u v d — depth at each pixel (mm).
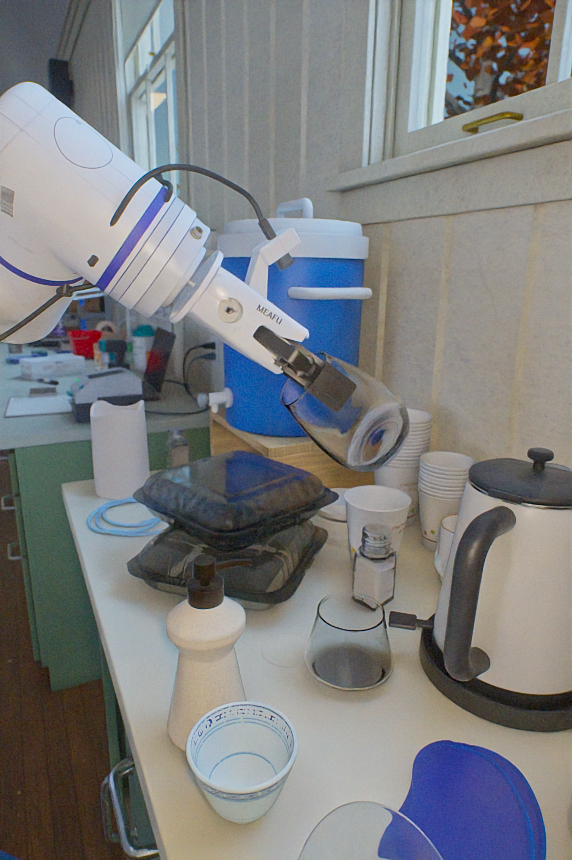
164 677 582
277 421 970
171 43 2268
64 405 1909
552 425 793
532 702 522
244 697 500
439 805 438
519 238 809
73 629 1786
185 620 460
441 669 571
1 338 505
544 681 516
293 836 419
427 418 922
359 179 1067
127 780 1338
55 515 1671
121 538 885
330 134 1221
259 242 891
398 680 582
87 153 410
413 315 1038
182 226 443
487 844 408
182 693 475
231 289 460
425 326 1011
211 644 450
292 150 1380
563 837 421
